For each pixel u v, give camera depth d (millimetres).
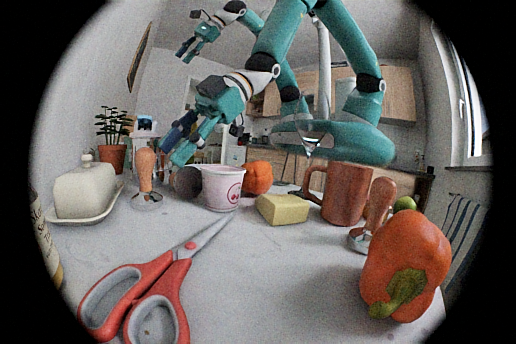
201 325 54
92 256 61
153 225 147
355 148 340
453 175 398
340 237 174
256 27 393
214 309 69
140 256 94
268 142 2752
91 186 101
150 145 256
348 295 81
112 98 433
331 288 91
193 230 159
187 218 184
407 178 961
